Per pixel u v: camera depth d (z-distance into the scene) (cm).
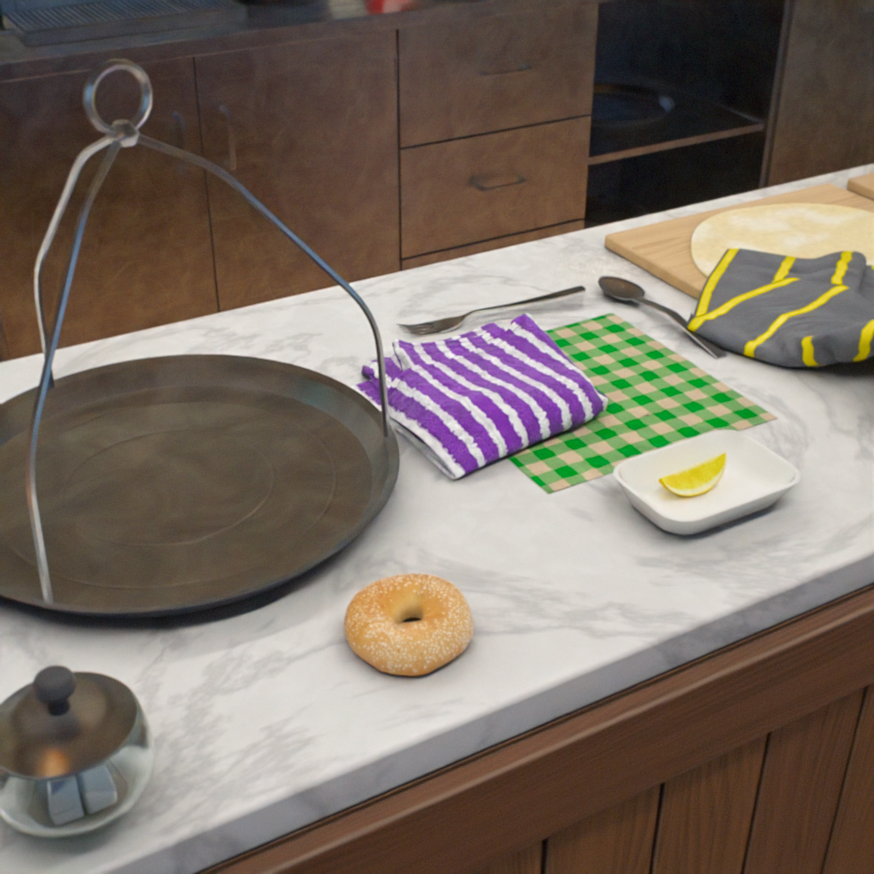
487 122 269.3
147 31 228.8
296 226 257.4
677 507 93.7
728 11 316.4
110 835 67.6
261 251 256.0
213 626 82.6
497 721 76.8
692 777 89.0
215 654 80.2
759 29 308.5
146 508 93.6
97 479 97.0
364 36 245.6
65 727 64.6
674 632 82.3
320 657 80.0
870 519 93.3
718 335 115.9
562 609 84.2
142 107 82.1
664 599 85.1
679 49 336.3
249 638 81.5
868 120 329.2
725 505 93.9
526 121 274.3
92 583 85.8
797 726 93.3
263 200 250.9
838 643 89.6
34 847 66.9
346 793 72.8
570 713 80.6
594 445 102.1
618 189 376.1
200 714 75.5
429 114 261.2
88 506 93.8
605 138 304.6
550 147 280.9
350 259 267.7
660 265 130.0
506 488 96.8
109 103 226.4
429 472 98.7
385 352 116.3
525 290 128.2
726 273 126.7
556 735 78.7
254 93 239.5
